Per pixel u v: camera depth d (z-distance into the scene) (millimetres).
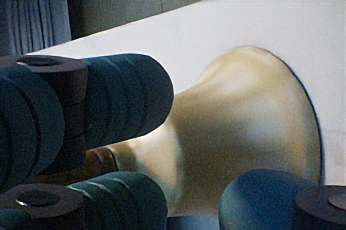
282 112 256
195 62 316
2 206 175
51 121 156
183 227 341
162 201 206
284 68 262
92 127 175
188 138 246
